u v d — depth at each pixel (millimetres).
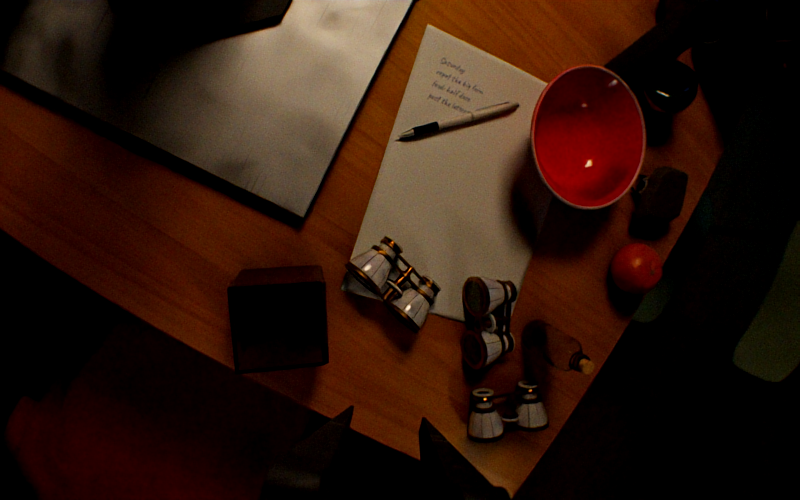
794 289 677
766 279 1688
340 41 367
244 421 682
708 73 480
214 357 392
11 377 958
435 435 189
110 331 610
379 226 417
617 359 1489
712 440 1746
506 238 457
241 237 384
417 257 432
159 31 326
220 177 357
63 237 341
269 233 390
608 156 436
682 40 384
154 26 324
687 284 1538
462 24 411
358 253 415
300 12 354
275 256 395
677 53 397
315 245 403
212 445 673
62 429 600
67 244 343
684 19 369
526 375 490
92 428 608
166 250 368
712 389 1682
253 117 357
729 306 1632
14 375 960
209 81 343
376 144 405
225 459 682
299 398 420
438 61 409
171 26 320
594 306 503
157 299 371
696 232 899
